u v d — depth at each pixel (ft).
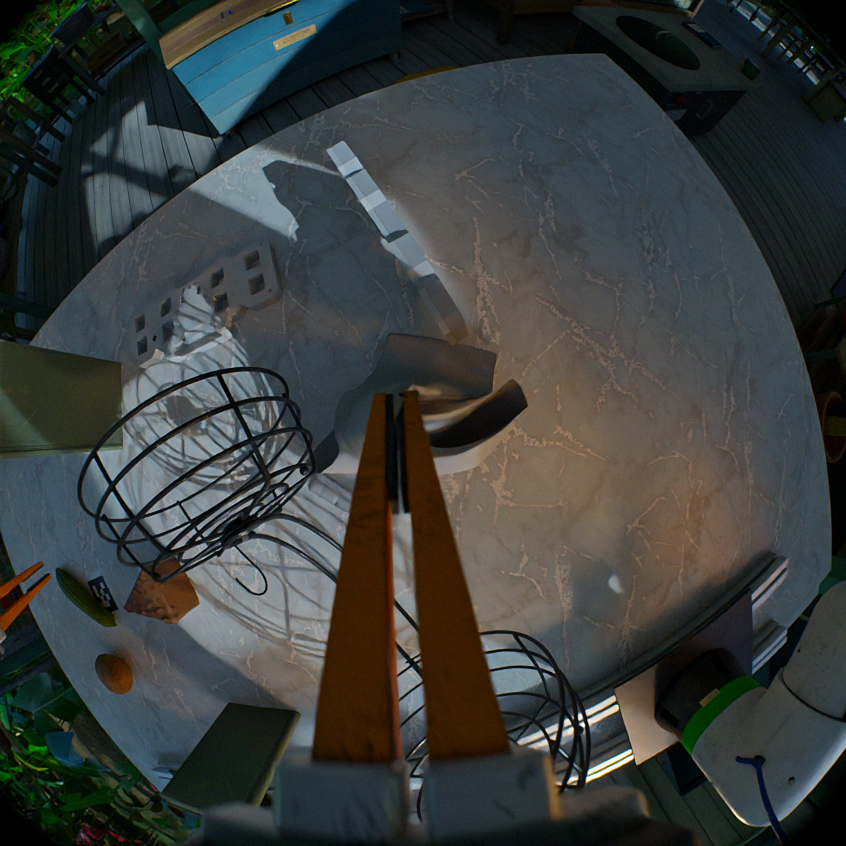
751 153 3.600
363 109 1.248
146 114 4.076
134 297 1.279
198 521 0.592
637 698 1.018
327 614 1.224
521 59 1.223
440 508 0.212
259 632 1.235
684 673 0.983
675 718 0.901
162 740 1.259
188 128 3.999
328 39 2.992
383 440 0.264
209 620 1.245
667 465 1.181
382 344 1.228
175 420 1.258
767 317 1.160
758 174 3.590
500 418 1.033
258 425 1.242
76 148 4.185
